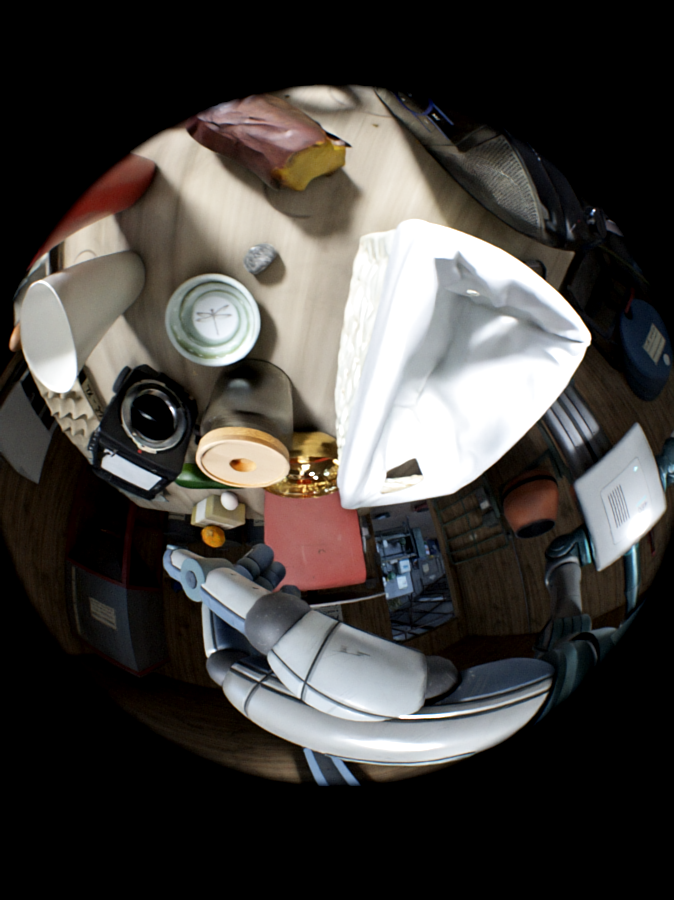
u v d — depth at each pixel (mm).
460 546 2283
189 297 140
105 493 1503
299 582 346
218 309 160
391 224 122
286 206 102
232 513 505
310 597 404
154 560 1488
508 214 61
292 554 374
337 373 256
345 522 439
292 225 118
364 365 112
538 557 1214
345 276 164
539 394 119
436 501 2874
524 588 1216
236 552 1878
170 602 1289
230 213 96
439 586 10530
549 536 1168
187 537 1509
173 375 212
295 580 346
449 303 176
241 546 1933
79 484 1014
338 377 233
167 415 213
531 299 56
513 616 1192
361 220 120
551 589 208
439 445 237
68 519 777
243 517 527
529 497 977
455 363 194
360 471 153
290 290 168
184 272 126
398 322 69
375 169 76
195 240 105
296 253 140
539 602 983
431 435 245
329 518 435
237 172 63
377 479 216
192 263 122
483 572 1823
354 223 122
